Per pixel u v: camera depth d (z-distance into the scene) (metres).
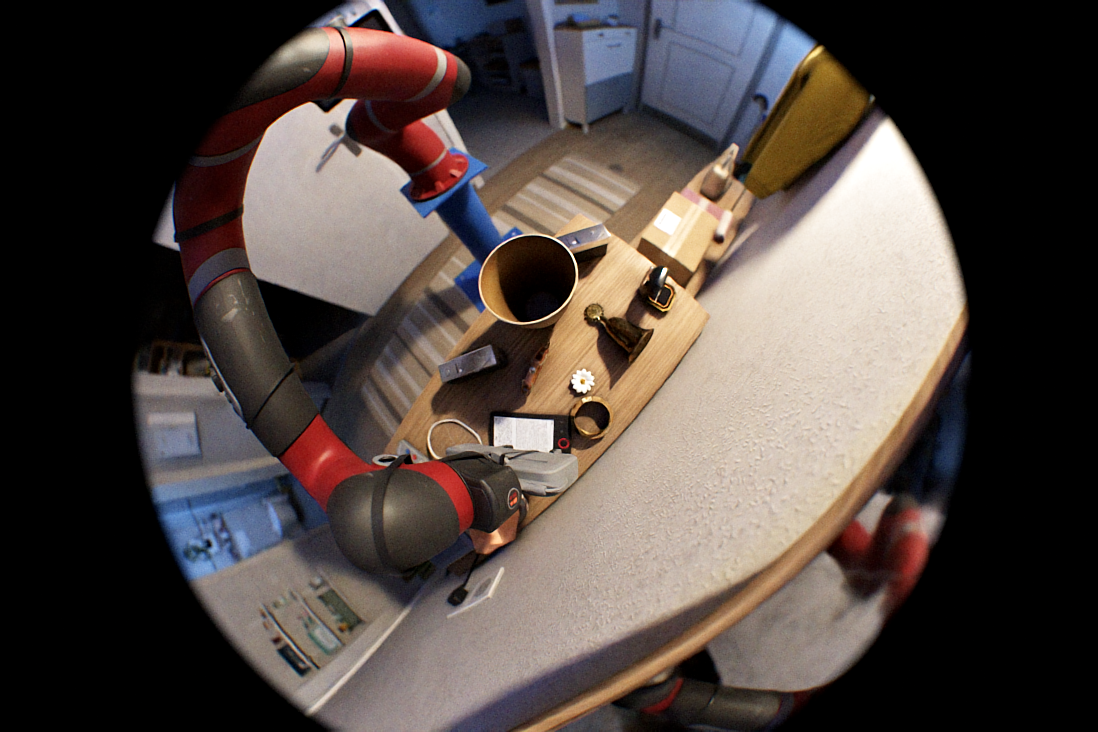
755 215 0.636
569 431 0.453
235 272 0.068
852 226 0.081
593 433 0.451
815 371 0.109
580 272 0.476
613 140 1.318
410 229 1.135
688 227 0.663
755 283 0.325
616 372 0.457
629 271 0.463
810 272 0.160
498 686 0.079
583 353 0.466
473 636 0.183
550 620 0.149
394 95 0.114
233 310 0.073
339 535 0.096
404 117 0.212
